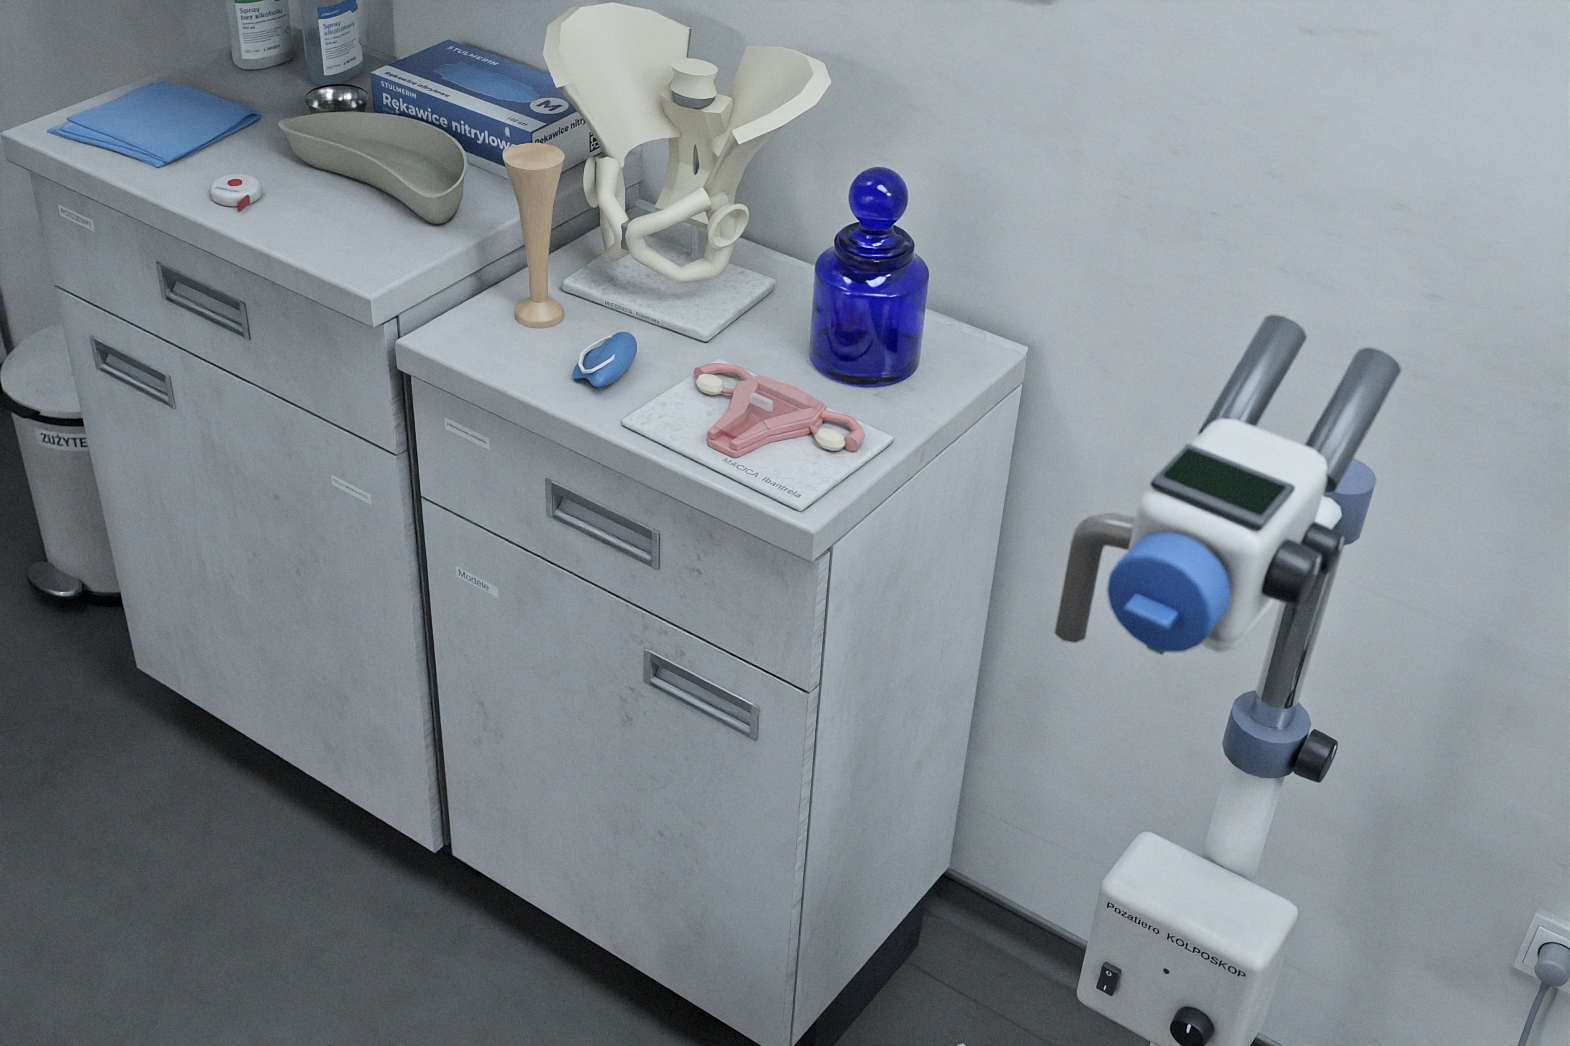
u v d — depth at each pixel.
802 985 2.001
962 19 1.718
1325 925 1.995
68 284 2.121
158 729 2.554
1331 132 1.558
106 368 2.163
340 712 2.227
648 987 2.236
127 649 2.684
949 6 1.719
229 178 1.911
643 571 1.766
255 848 2.387
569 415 1.703
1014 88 1.721
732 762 1.829
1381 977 1.983
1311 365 1.677
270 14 2.142
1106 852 2.141
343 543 2.039
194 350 2.029
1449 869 1.859
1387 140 1.533
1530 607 1.663
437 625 2.027
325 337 1.870
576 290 1.870
